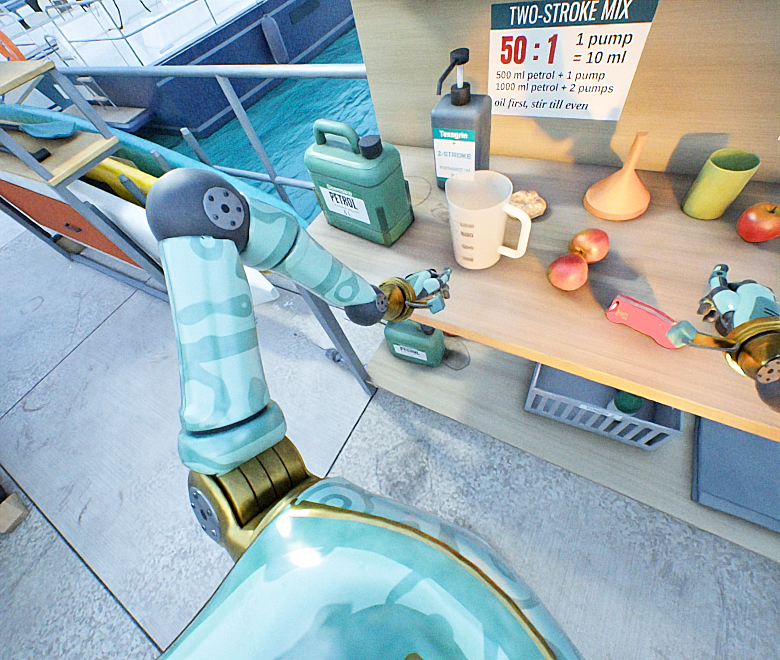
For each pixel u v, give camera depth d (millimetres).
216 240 249
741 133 675
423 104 932
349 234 880
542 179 853
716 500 987
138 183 1586
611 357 575
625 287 642
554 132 833
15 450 1787
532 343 616
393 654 180
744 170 643
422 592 180
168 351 1964
